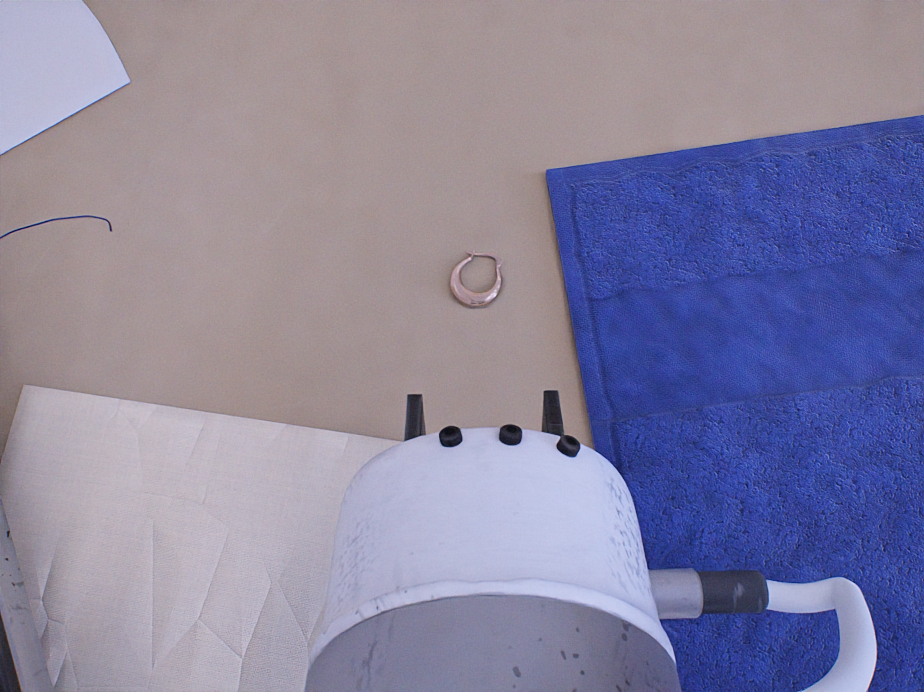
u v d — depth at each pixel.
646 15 0.302
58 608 0.257
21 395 0.275
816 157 0.280
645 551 0.250
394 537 0.171
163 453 0.268
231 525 0.261
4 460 0.269
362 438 0.266
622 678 0.137
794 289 0.269
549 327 0.274
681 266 0.273
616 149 0.289
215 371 0.275
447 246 0.283
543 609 0.140
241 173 0.293
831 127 0.288
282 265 0.284
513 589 0.143
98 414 0.272
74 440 0.270
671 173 0.282
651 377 0.264
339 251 0.284
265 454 0.266
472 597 0.141
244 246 0.286
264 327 0.278
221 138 0.297
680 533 0.250
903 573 0.245
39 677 0.246
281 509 0.262
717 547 0.249
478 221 0.285
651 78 0.295
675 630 0.244
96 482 0.266
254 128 0.297
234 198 0.291
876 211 0.275
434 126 0.294
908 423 0.257
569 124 0.292
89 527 0.263
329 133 0.296
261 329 0.278
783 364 0.263
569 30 0.302
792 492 0.252
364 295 0.280
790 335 0.266
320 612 0.253
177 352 0.277
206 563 0.258
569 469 0.184
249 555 0.258
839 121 0.288
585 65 0.298
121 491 0.265
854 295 0.268
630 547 0.177
